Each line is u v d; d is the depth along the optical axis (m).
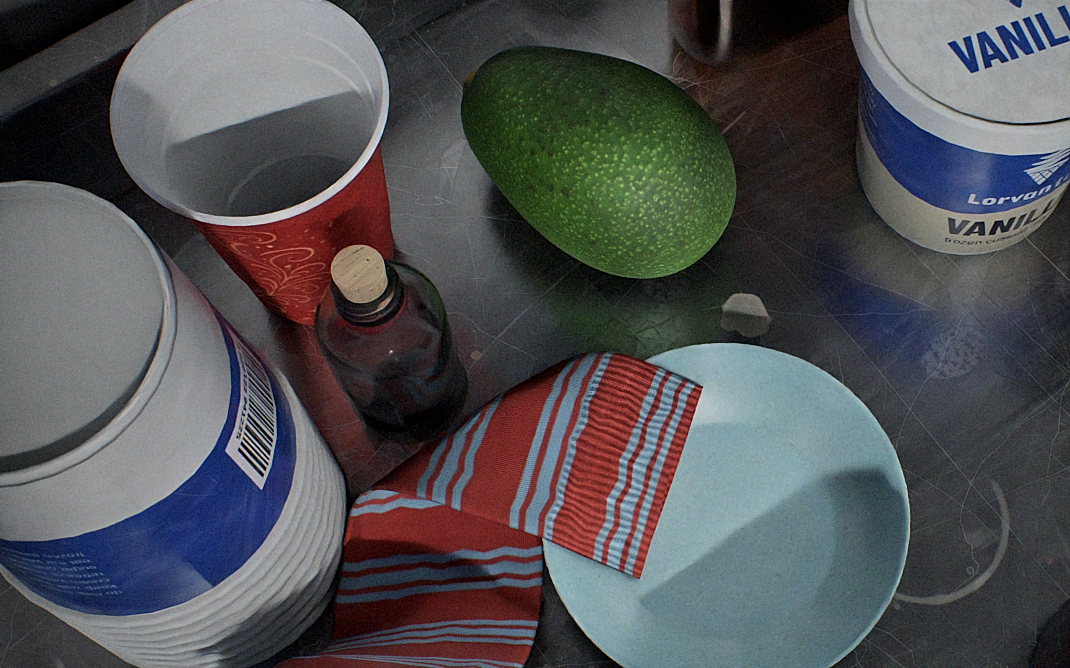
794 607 0.538
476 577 0.539
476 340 0.574
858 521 0.545
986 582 0.547
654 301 0.581
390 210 0.591
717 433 0.559
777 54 0.619
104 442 0.374
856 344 0.577
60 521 0.393
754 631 0.535
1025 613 0.543
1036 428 0.567
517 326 0.576
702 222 0.543
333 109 0.538
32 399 0.380
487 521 0.547
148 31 0.488
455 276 0.582
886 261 0.589
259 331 0.573
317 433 0.518
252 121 0.542
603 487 0.539
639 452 0.546
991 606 0.544
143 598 0.447
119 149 0.473
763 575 0.541
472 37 0.618
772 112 0.610
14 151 0.537
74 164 0.560
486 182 0.596
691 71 0.615
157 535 0.419
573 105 0.532
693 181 0.535
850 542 0.544
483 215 0.591
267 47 0.515
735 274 0.585
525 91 0.540
